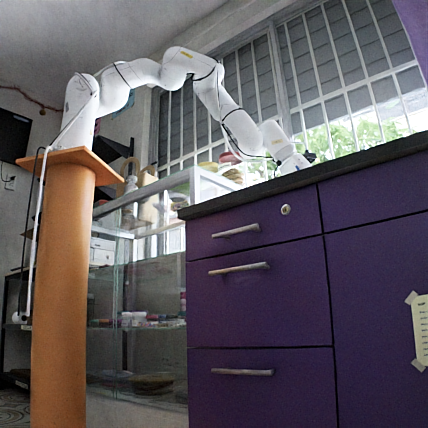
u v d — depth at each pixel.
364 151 0.722
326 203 0.780
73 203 0.874
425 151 0.656
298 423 0.698
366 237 0.703
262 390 0.774
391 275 0.653
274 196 0.875
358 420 0.622
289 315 0.777
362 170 0.739
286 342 0.766
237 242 0.918
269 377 0.771
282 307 0.793
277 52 1.808
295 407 0.713
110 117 2.701
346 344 0.679
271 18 1.886
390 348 0.621
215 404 0.846
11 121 2.539
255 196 0.896
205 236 0.995
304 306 0.759
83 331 0.822
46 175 0.965
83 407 0.767
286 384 0.740
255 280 0.857
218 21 1.972
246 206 0.925
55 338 0.762
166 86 1.156
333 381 0.676
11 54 2.374
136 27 2.264
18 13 2.027
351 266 0.711
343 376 0.665
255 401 0.778
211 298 0.933
